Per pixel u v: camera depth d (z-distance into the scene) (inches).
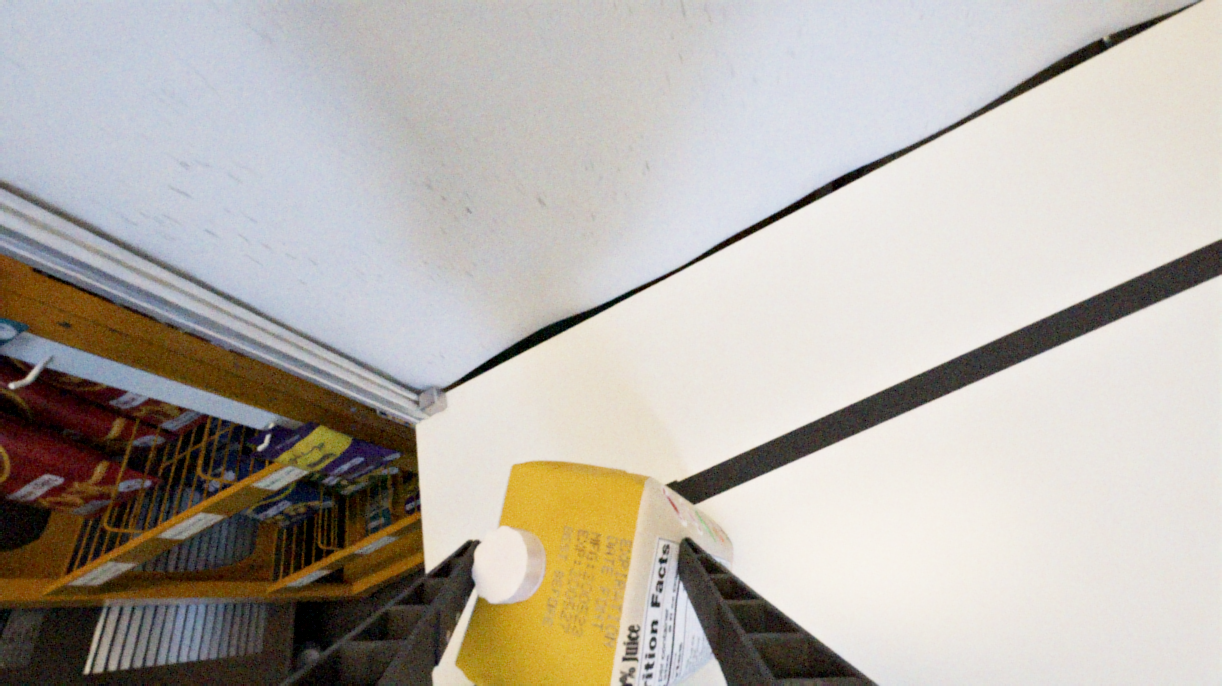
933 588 9.82
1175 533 8.88
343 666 3.71
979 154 14.09
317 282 12.44
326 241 11.70
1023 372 11.03
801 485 11.68
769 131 13.09
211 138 9.18
